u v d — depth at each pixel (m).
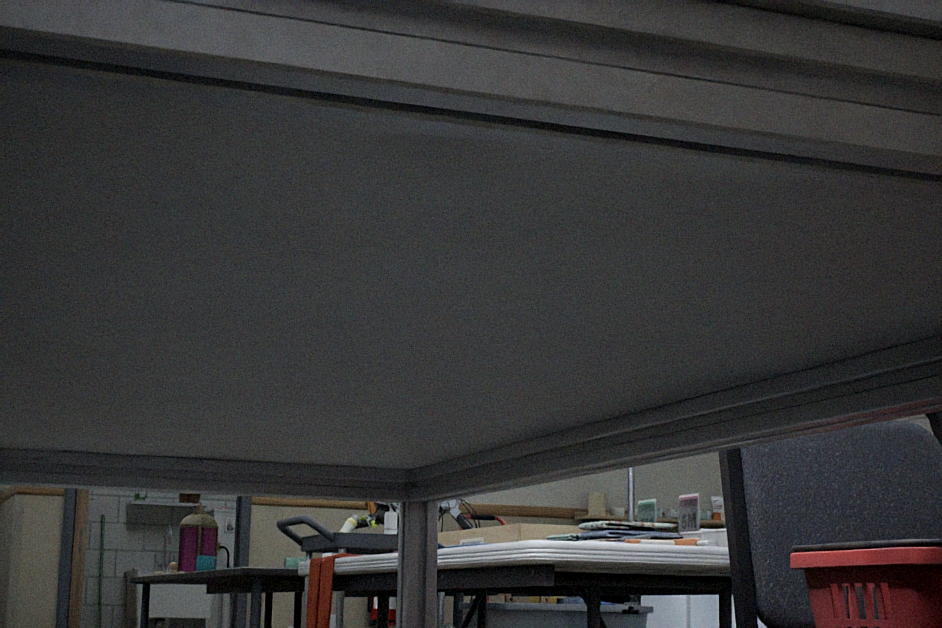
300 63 0.502
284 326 1.222
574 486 9.726
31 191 0.839
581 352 1.316
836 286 1.038
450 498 2.326
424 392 1.571
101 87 0.520
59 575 8.499
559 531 4.343
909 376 1.251
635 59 0.558
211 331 1.251
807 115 0.566
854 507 2.082
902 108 0.583
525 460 1.999
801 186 0.801
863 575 1.753
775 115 0.561
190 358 1.387
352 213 0.873
